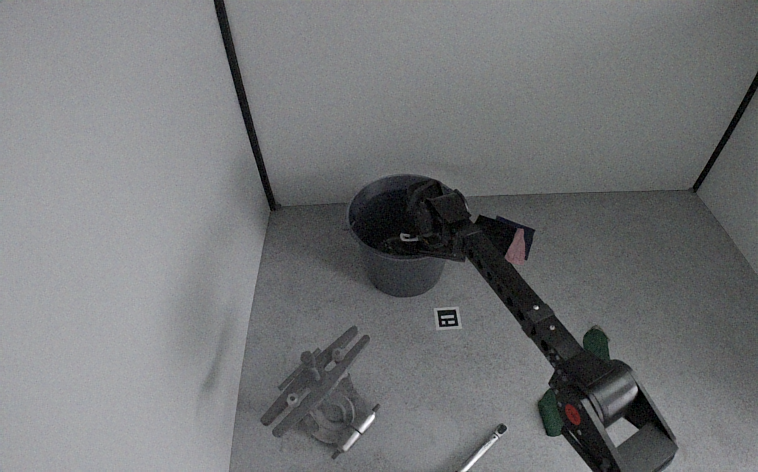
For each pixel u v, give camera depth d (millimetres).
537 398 857
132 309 488
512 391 873
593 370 379
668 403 815
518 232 1202
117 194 469
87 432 352
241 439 786
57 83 340
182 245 664
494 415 833
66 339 347
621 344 944
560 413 397
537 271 1127
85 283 392
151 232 558
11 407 254
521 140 1190
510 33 925
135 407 459
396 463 762
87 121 400
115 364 431
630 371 372
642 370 886
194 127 724
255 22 854
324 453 775
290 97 1024
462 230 600
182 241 665
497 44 948
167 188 615
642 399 358
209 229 793
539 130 1164
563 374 393
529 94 1066
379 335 988
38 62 306
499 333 986
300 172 1224
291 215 1297
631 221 1276
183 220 673
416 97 1058
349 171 1238
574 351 418
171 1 590
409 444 792
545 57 978
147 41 527
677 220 1280
